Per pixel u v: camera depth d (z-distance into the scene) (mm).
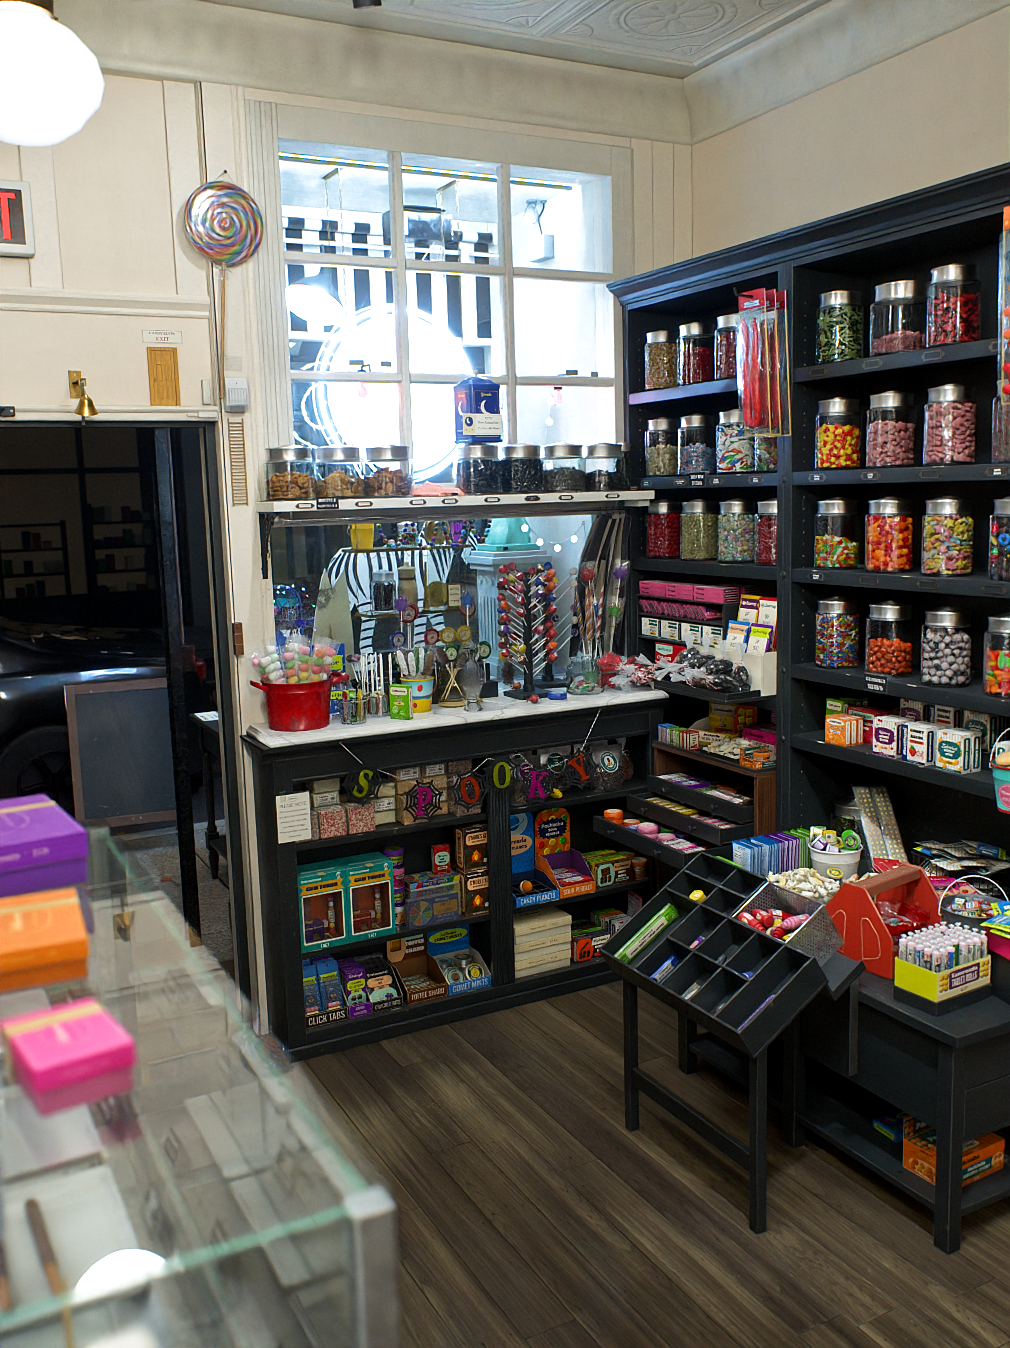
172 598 4687
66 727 6865
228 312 3732
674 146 4412
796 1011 2863
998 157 3285
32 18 2230
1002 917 2903
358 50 3732
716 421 4460
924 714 3443
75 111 2317
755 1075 2854
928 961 2827
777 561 3760
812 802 3867
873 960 3064
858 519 3815
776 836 3603
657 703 4342
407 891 4095
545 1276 2779
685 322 4478
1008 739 3405
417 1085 3694
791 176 4001
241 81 3654
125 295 3603
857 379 3739
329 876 3880
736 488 4395
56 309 3532
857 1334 2561
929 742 3315
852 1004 2973
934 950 2838
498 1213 3027
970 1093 2782
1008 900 3248
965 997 2862
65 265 3540
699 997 2990
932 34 3423
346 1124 3476
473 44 3842
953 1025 2770
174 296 3671
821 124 3858
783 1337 2559
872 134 3673
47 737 6792
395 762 3918
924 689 3282
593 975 4379
